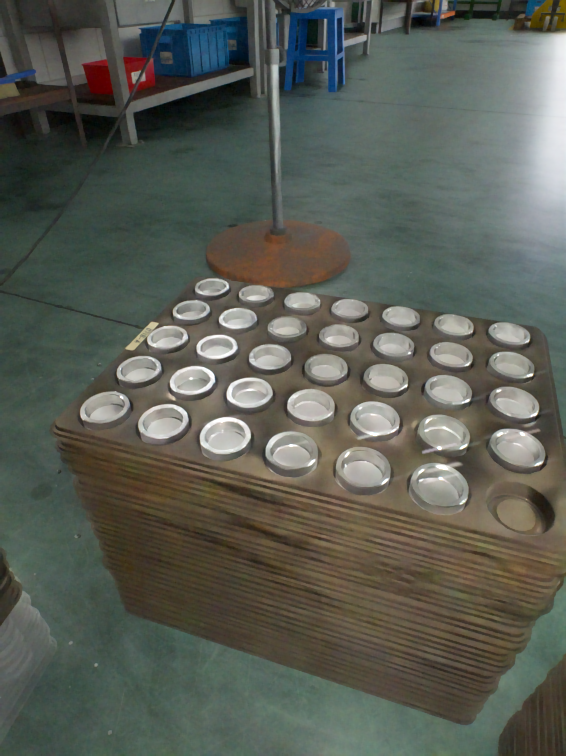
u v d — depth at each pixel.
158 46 2.720
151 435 0.393
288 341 0.506
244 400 0.443
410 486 0.360
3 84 1.896
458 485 0.362
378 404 0.422
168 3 2.246
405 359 0.482
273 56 1.083
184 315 0.556
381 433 0.395
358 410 0.418
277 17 3.725
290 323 0.534
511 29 7.597
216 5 3.555
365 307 0.547
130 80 2.350
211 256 1.315
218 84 2.801
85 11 2.040
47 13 2.109
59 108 2.309
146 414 0.412
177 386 0.458
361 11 7.680
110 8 1.965
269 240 1.324
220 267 1.268
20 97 1.918
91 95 2.337
